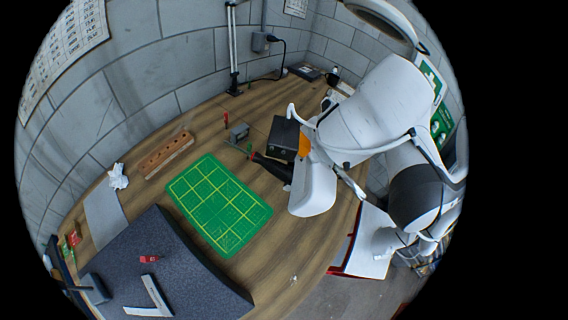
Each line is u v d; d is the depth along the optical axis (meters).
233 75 0.562
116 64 0.241
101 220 0.271
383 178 1.057
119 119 0.353
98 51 0.166
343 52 0.784
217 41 0.447
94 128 0.284
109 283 0.117
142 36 0.245
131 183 0.367
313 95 0.699
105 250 0.170
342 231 0.305
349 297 0.557
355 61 0.754
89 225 0.244
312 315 0.530
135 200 0.338
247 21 0.454
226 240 0.301
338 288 0.673
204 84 0.557
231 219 0.333
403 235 0.210
